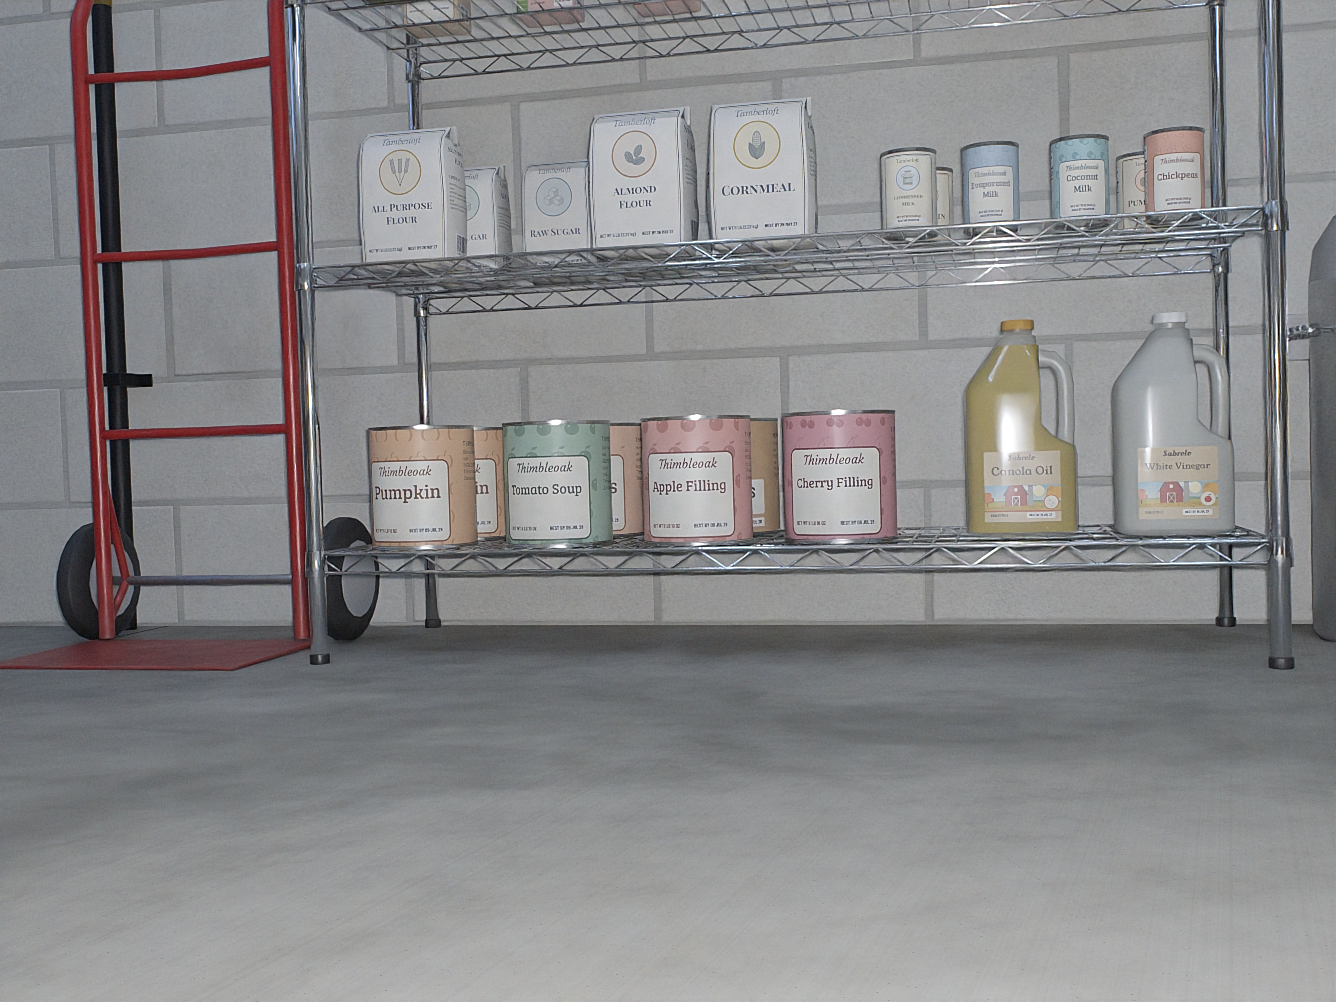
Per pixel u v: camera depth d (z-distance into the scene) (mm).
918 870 945
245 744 1447
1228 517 1842
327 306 2489
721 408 2339
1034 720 1452
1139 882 905
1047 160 2208
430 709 1622
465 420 2440
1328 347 1924
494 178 2221
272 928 865
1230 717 1437
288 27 1993
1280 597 1726
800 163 1913
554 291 2367
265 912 896
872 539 1893
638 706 1601
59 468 2624
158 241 2560
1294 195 2129
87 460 2608
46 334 2619
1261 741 1319
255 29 2501
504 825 1094
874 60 2262
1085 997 719
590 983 759
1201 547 2178
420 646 2186
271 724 1556
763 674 1808
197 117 2532
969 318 2244
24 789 1269
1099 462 2206
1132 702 1537
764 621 2337
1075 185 1824
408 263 1976
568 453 1973
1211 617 2178
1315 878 903
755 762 1292
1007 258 2097
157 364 2570
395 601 2483
